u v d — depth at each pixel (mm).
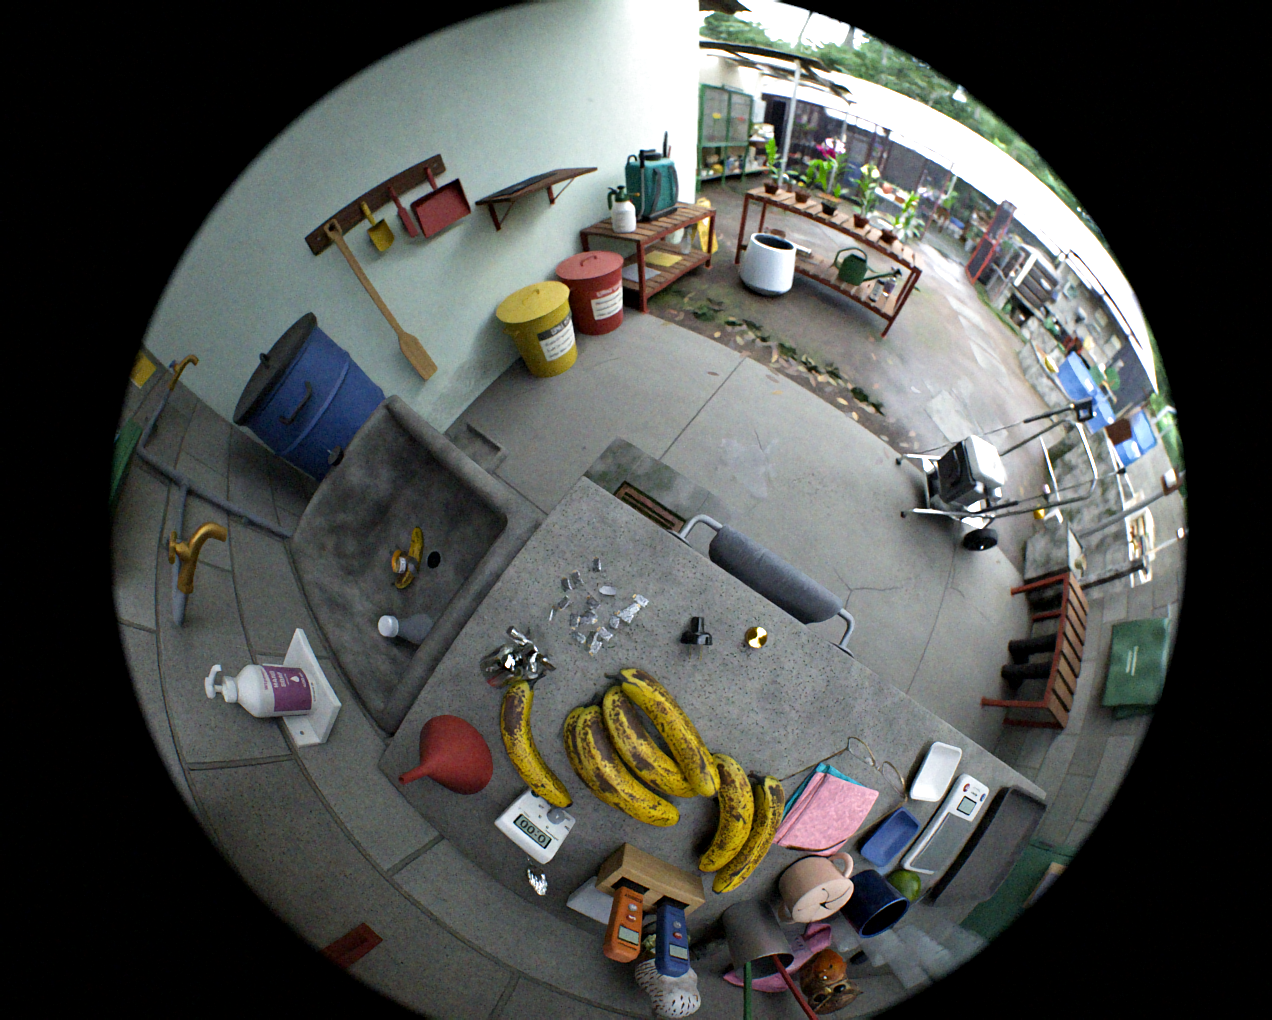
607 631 378
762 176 3441
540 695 357
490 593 399
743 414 1491
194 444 228
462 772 286
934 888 164
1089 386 948
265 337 434
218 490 303
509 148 652
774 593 445
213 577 208
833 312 1799
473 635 381
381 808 242
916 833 225
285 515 579
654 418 1494
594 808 306
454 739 308
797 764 315
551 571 407
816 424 1469
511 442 1486
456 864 242
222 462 348
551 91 488
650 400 1530
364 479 657
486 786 313
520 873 262
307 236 333
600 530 422
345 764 257
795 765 315
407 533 765
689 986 99
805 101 1637
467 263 1003
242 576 294
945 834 205
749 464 1402
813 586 408
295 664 278
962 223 3296
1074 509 948
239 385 419
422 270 854
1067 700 465
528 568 409
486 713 348
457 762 288
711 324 1719
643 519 425
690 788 284
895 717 320
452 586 716
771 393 1532
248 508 410
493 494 512
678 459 1419
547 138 710
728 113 1709
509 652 334
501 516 510
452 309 1117
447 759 281
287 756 170
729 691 353
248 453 506
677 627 380
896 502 1324
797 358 1622
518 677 332
